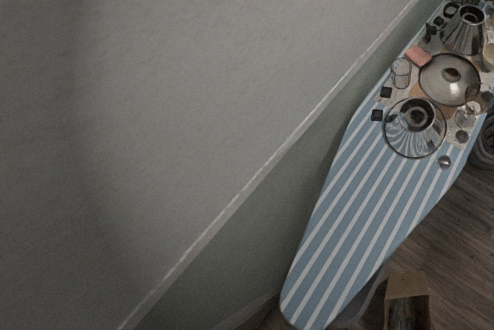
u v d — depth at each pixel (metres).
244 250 0.603
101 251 0.293
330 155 0.821
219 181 0.414
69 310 0.293
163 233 0.362
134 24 0.223
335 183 0.587
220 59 0.313
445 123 0.687
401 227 0.553
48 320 0.277
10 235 0.216
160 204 0.335
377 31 0.691
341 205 0.564
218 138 0.370
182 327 0.521
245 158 0.446
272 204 0.620
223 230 0.489
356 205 0.567
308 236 0.527
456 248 1.256
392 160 0.628
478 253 1.254
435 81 0.733
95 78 0.217
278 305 1.080
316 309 0.469
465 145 0.666
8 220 0.210
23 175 0.206
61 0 0.181
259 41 0.353
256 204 0.552
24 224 0.221
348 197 0.574
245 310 0.798
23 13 0.169
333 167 0.605
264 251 0.712
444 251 1.244
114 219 0.289
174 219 0.368
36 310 0.262
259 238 0.645
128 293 0.357
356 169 0.608
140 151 0.279
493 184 1.438
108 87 0.228
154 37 0.241
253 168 0.481
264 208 0.593
